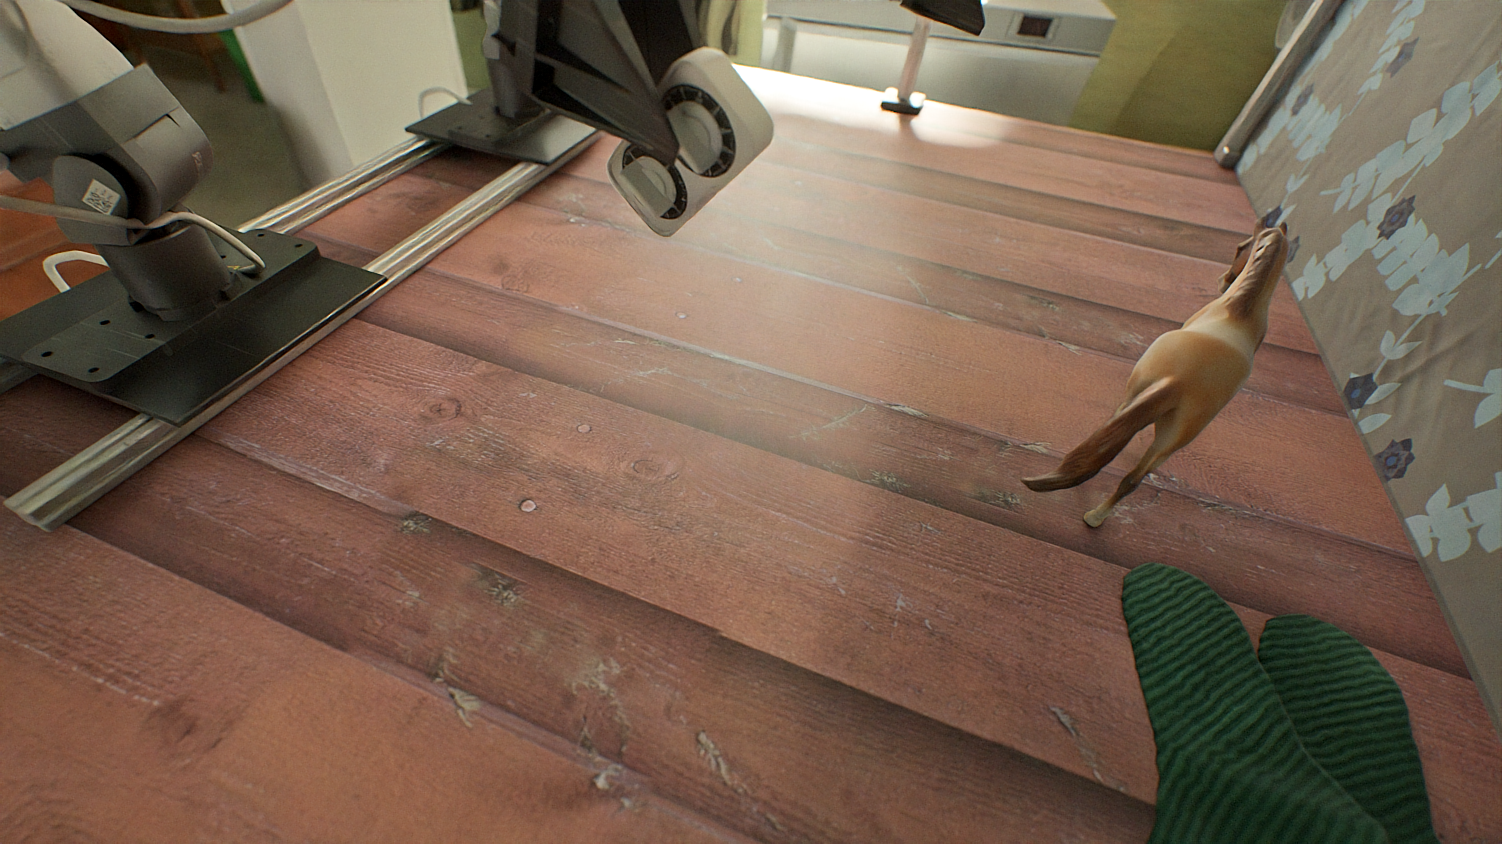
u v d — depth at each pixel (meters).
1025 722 0.329
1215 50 1.854
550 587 0.367
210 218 2.060
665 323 0.548
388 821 0.282
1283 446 0.486
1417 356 0.471
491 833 0.281
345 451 0.428
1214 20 1.812
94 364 0.420
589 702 0.323
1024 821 0.297
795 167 0.785
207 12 3.008
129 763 0.292
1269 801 0.294
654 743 0.312
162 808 0.281
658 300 0.571
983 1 1.097
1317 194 0.659
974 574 0.390
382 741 0.305
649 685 0.331
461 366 0.495
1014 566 0.396
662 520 0.405
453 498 0.407
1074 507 0.432
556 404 0.472
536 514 0.402
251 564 0.366
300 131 1.961
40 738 0.298
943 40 1.126
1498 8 0.498
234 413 0.446
